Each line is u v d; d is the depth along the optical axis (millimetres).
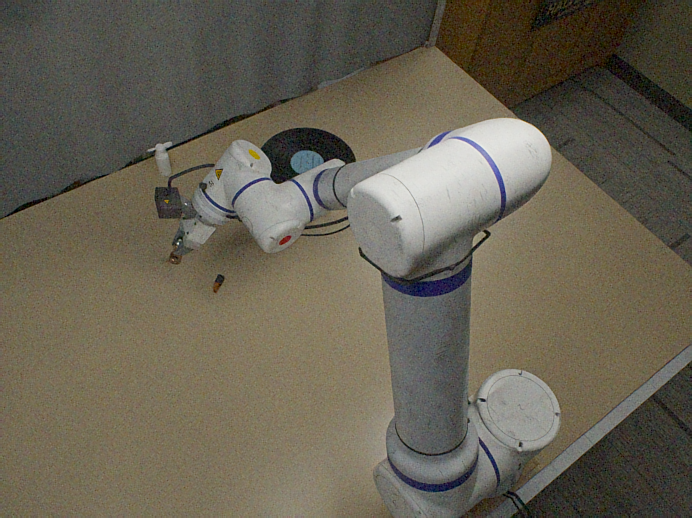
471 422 1021
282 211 1183
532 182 712
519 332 1536
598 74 3564
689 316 1607
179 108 1706
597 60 3422
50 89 1435
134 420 1331
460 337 793
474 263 1645
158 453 1296
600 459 2265
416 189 648
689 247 2879
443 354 796
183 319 1479
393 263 679
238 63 1730
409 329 773
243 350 1446
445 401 862
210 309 1500
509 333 1532
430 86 2042
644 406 2400
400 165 682
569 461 1364
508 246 1688
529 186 712
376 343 1486
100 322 1456
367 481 1299
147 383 1381
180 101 1690
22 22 1280
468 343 829
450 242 677
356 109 1948
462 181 665
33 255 1545
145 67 1550
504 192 691
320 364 1442
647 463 2271
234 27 1629
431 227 647
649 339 1557
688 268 1697
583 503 2169
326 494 1277
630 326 1574
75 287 1503
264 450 1318
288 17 1707
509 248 1684
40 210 1625
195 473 1279
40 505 1220
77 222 1613
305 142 1844
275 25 1698
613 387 1472
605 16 3106
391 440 1009
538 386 1130
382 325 1515
